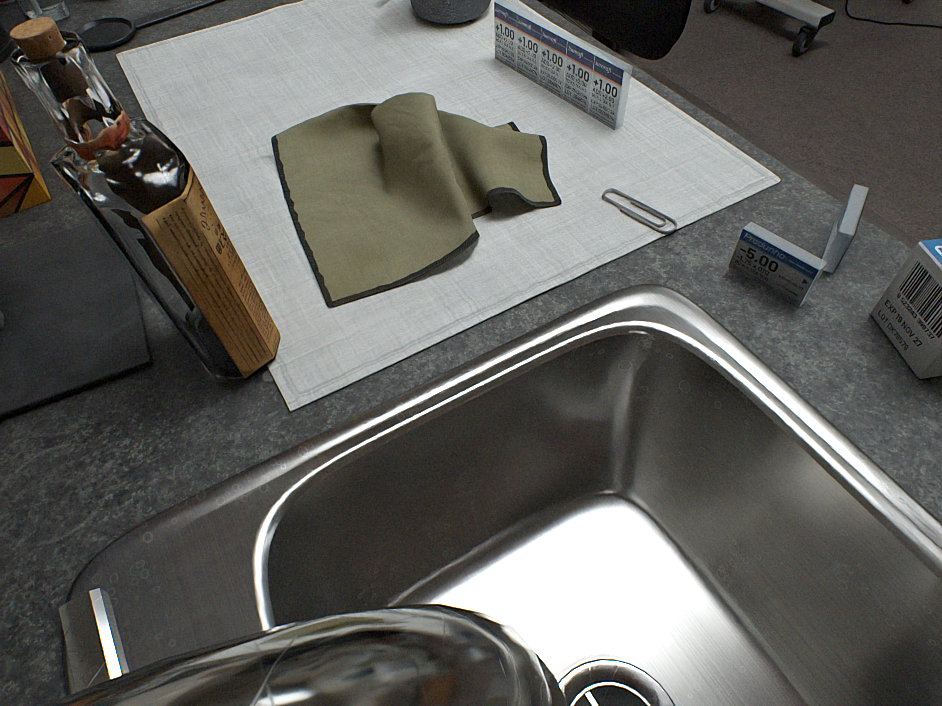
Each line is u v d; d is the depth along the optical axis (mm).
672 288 405
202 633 286
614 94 488
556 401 406
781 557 379
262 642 51
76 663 211
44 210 477
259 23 646
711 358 368
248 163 501
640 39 818
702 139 498
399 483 374
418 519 408
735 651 412
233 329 341
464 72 569
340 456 338
